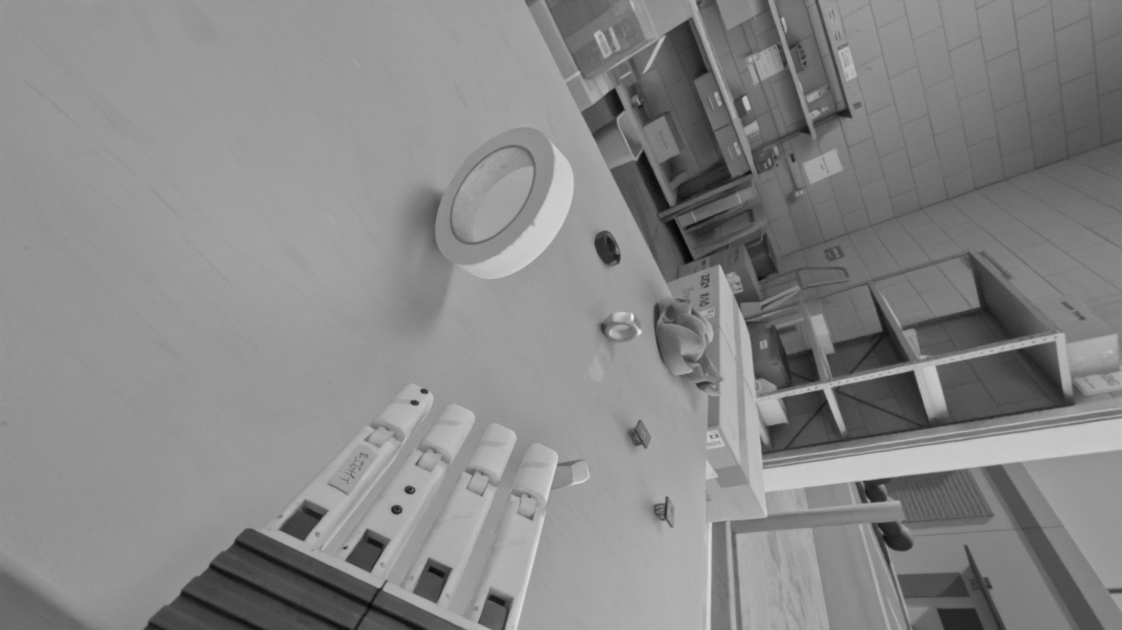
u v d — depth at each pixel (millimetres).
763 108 4243
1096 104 3628
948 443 2433
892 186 4292
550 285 490
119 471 171
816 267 3950
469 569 290
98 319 179
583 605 374
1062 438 2252
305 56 305
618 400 544
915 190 4260
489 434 196
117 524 166
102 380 175
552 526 372
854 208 4475
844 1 3707
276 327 235
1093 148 3770
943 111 3903
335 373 255
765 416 2919
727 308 1746
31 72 185
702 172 4674
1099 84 3564
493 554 148
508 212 463
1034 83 3660
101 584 159
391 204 330
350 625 104
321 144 294
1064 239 3160
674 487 606
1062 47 3512
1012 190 3870
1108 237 2988
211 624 95
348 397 257
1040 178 3815
